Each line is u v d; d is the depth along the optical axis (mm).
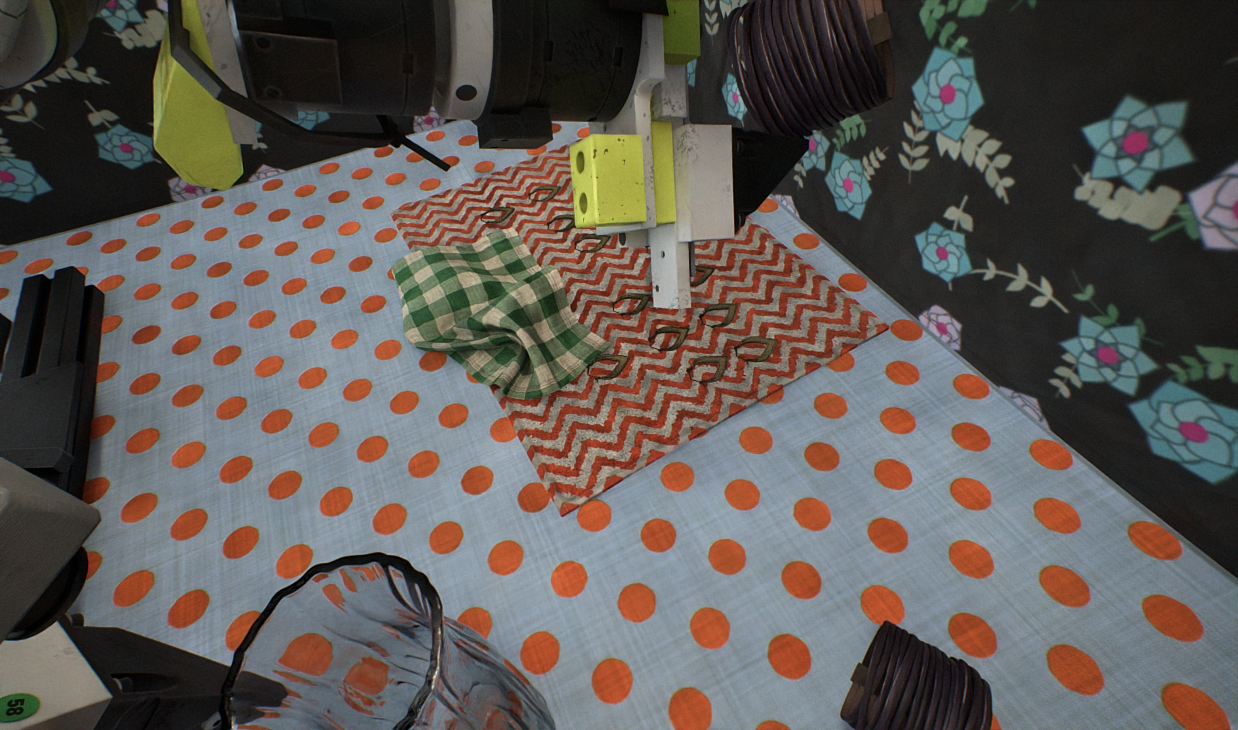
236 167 202
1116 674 355
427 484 468
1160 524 404
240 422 524
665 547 420
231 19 162
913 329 520
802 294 551
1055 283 403
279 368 559
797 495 435
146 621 424
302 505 468
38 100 637
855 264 572
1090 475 427
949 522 414
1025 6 359
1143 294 360
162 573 445
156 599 433
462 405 513
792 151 273
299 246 670
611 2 193
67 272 606
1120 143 342
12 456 451
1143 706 346
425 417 509
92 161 686
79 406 531
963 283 468
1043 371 436
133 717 173
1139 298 363
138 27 627
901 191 488
